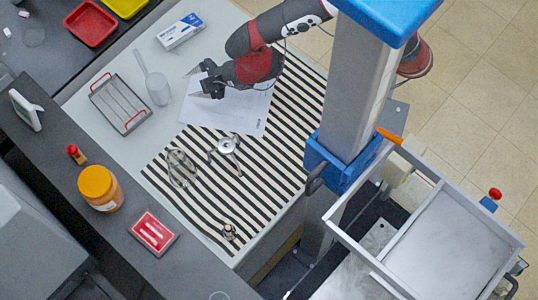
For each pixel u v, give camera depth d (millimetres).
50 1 2033
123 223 1451
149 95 1900
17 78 1616
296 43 2879
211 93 1744
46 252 1328
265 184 1780
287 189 1773
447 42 2879
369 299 1985
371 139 1183
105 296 1633
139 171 1800
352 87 887
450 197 1290
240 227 1719
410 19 676
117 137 1845
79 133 1547
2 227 1103
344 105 955
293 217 2338
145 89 1909
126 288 1642
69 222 1718
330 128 1069
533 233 2498
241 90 1725
